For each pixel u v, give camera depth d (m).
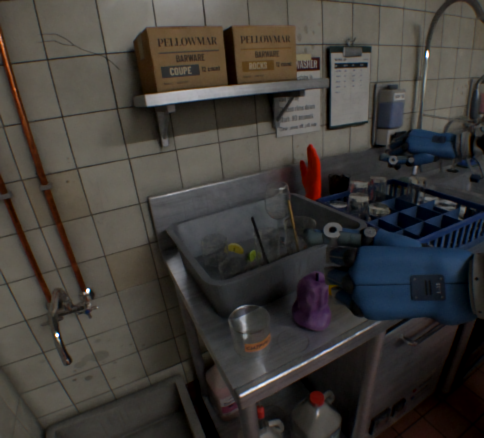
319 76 1.123
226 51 0.812
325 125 1.223
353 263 0.410
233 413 1.199
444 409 1.253
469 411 1.223
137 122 0.904
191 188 1.031
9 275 0.878
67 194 0.882
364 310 0.400
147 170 0.967
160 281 1.124
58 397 1.091
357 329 0.640
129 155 0.926
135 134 0.913
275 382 0.554
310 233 0.472
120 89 0.851
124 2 0.778
